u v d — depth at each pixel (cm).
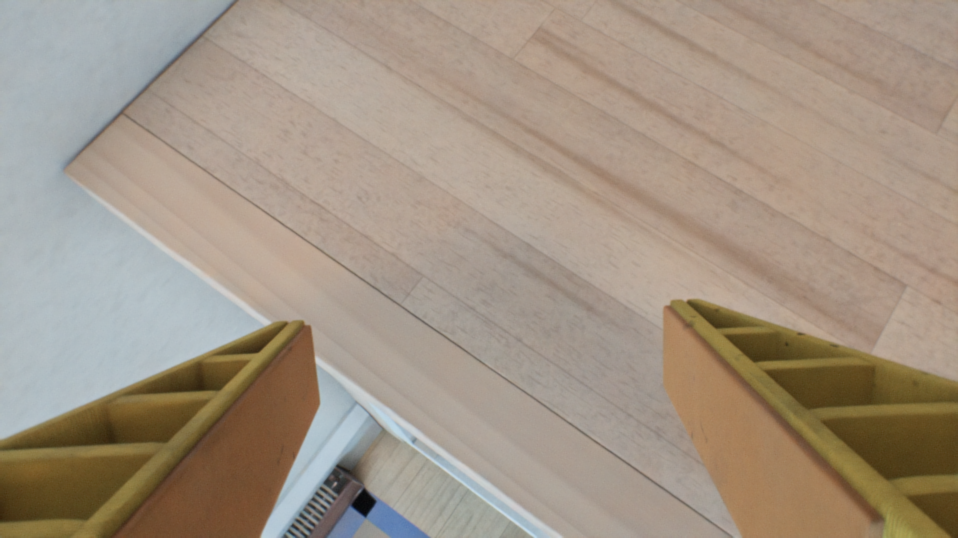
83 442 7.3
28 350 40.0
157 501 5.6
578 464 29.3
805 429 5.9
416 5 37.9
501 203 33.7
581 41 37.0
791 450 6.0
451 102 35.7
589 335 31.3
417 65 36.5
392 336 31.4
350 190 34.0
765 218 33.2
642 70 36.3
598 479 29.1
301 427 9.6
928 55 36.4
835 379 7.4
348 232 33.2
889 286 32.0
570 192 33.8
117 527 5.2
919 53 36.4
